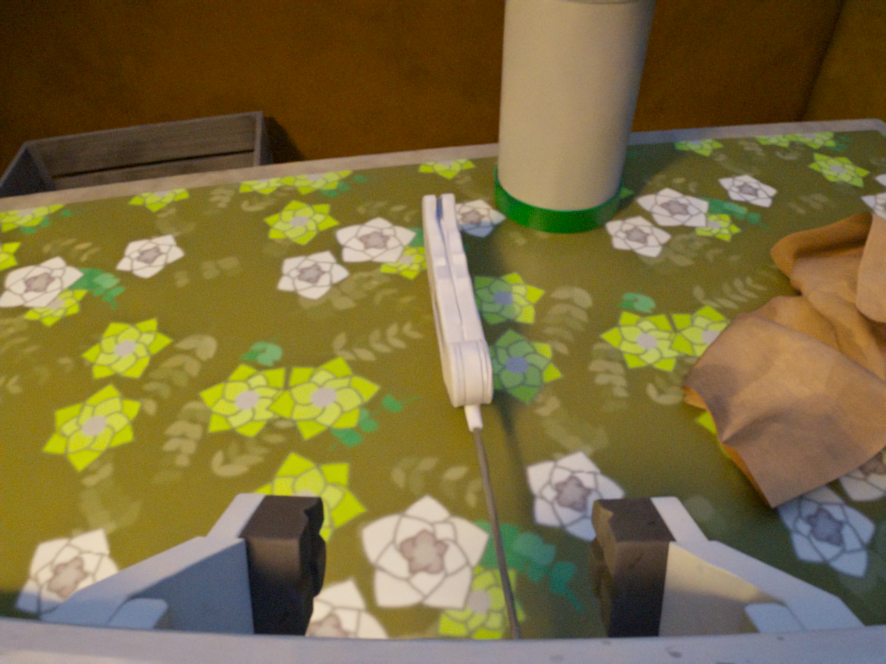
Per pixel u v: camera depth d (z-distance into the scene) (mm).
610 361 329
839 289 304
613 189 407
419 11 1239
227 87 1264
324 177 462
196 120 1237
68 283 371
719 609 83
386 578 242
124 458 280
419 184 456
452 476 277
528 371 323
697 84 1488
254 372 320
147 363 323
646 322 351
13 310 352
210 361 325
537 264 388
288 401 306
